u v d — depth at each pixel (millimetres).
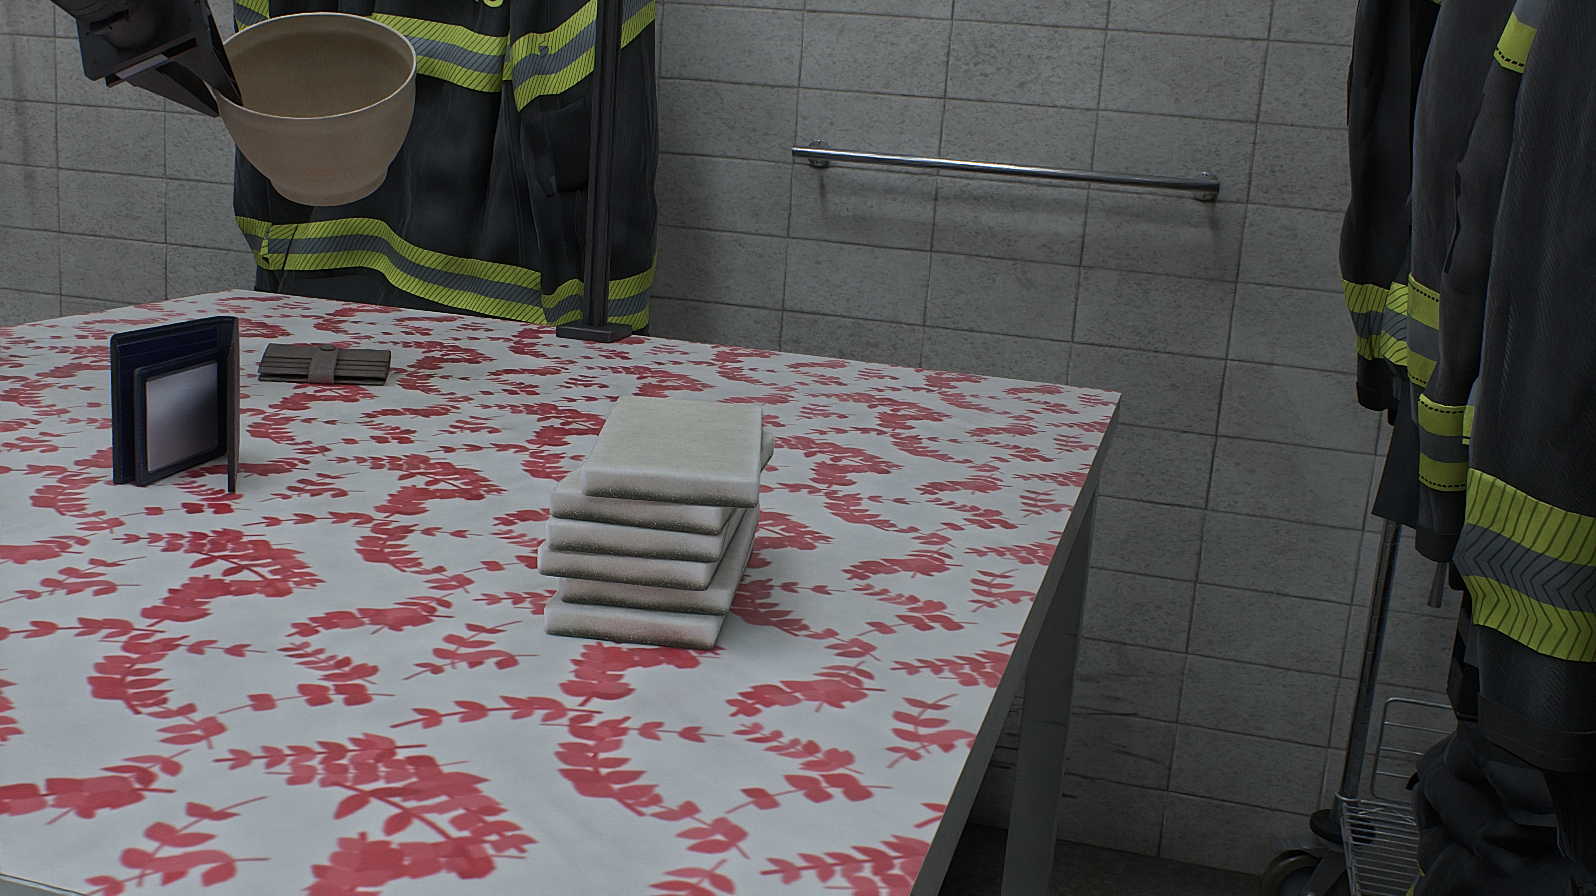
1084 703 2387
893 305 2347
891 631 770
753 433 805
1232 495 2267
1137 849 2409
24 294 2767
